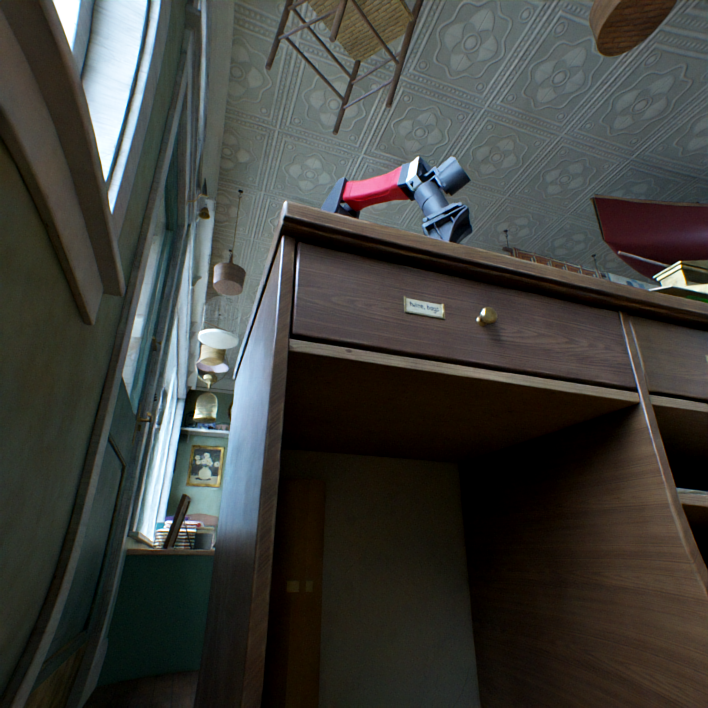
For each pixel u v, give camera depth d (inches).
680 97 115.46
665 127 122.06
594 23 71.77
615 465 31.57
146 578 86.34
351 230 25.92
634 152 128.39
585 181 137.63
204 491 263.87
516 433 38.01
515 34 100.29
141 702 68.68
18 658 35.68
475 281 29.38
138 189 47.39
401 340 25.65
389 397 29.86
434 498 47.49
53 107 22.05
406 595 42.81
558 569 34.98
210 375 198.07
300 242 25.87
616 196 130.76
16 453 25.47
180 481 261.66
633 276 183.10
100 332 40.02
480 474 45.94
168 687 74.20
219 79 107.23
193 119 78.82
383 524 44.63
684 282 62.27
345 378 26.75
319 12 83.19
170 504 255.54
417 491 47.14
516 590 38.90
